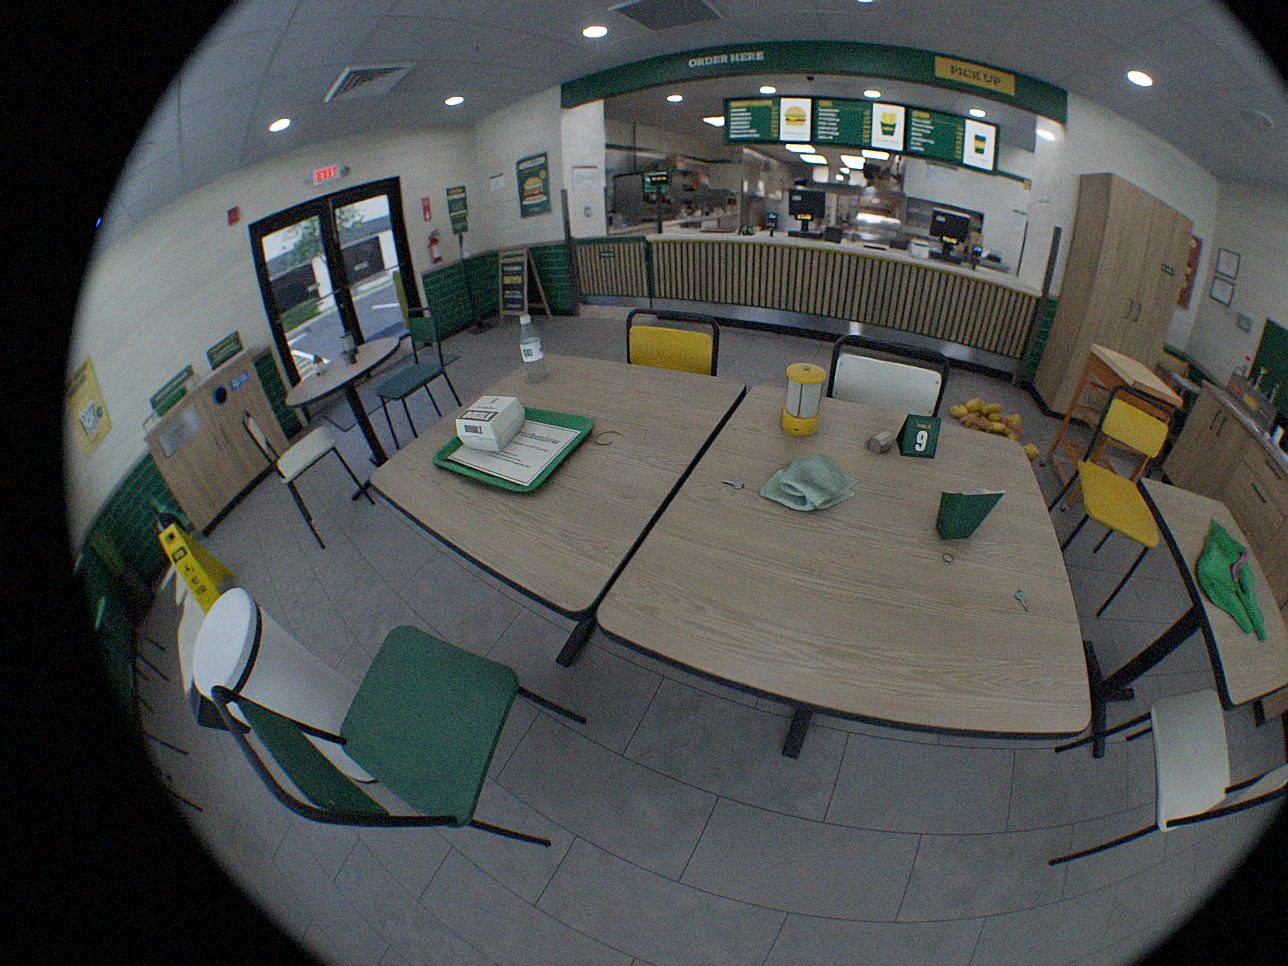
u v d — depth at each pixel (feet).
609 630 1.524
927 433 2.505
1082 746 2.110
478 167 10.807
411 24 2.155
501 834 1.397
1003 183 11.965
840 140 11.650
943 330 9.500
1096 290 5.650
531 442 2.646
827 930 1.239
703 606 1.651
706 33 5.822
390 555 4.331
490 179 11.010
